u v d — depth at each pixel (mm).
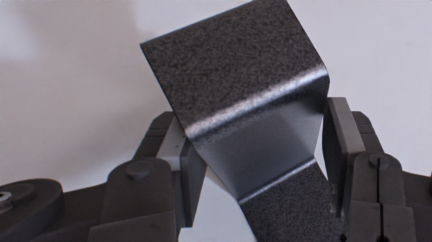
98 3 207
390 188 91
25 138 181
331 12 229
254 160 143
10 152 178
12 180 175
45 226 78
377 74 220
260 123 113
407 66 225
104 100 191
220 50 107
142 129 190
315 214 188
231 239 180
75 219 81
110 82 195
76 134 184
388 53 226
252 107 106
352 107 211
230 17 111
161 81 102
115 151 184
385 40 229
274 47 111
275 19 113
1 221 74
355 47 224
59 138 183
